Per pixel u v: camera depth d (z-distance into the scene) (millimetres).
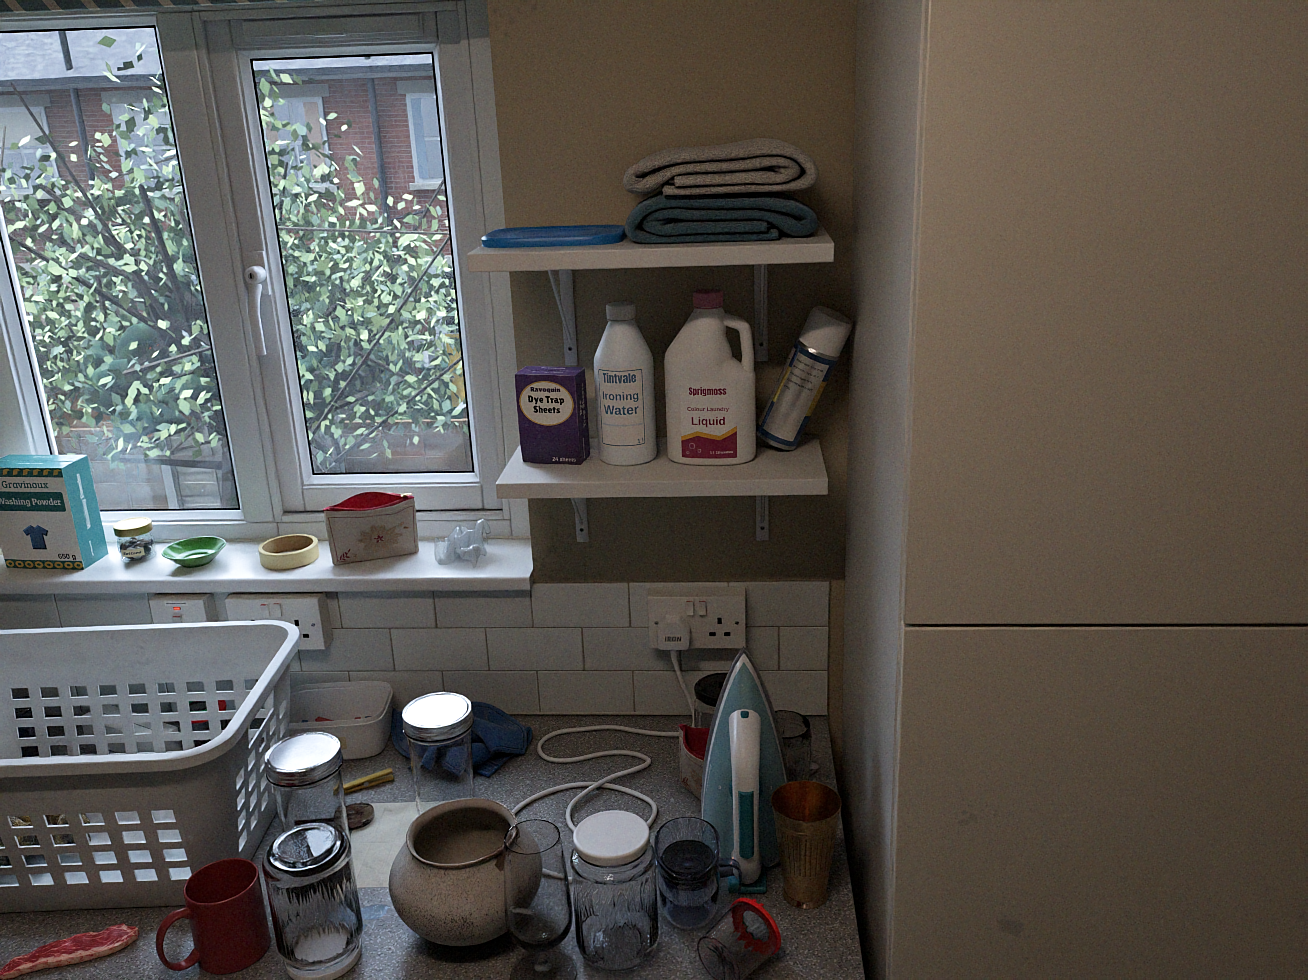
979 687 1097
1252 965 1182
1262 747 1098
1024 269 962
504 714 1732
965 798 1140
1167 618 1060
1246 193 930
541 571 1712
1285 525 1022
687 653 1734
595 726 1739
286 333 1780
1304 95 902
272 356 1780
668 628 1655
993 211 948
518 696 1780
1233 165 923
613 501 1666
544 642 1744
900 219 1052
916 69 950
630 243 1354
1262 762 1103
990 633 1077
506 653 1755
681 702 1763
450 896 1236
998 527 1041
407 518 1766
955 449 1019
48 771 1282
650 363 1475
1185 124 915
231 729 1333
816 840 1301
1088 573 1050
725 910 1347
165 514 1889
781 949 1283
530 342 1594
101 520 1820
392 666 1777
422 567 1735
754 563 1683
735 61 1451
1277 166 921
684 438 1480
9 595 1781
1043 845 1152
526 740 1687
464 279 1717
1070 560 1047
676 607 1670
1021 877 1167
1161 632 1065
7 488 1748
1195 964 1187
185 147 1665
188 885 1287
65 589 1745
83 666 1617
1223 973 1188
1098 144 925
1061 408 1000
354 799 1592
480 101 1614
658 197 1333
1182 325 969
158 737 1641
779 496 1645
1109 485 1020
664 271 1547
